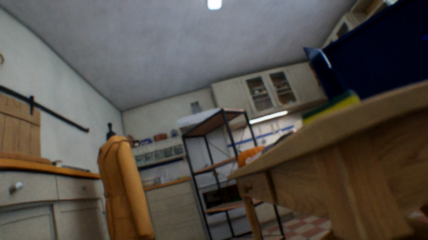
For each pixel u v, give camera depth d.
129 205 0.948
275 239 1.457
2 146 0.932
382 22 0.415
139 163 2.938
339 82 0.514
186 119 2.828
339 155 0.210
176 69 2.732
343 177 0.203
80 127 1.929
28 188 0.671
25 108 1.157
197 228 2.305
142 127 3.318
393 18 0.399
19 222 0.638
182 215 2.357
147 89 3.002
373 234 0.180
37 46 1.412
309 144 0.187
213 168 1.958
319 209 0.285
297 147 0.217
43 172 0.802
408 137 0.217
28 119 1.158
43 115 1.375
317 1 1.982
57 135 1.518
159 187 2.477
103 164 1.025
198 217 2.338
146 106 3.423
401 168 0.205
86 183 1.142
